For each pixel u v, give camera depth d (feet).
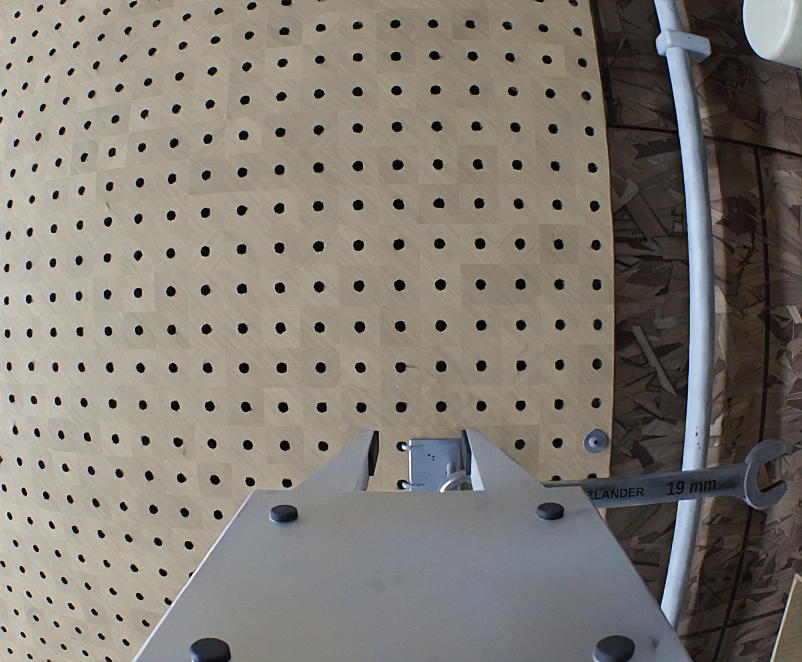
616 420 1.349
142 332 1.380
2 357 1.316
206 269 1.278
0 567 1.365
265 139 1.253
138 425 1.309
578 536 0.376
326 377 1.283
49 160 1.276
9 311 1.307
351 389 1.283
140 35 1.246
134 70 1.253
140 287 1.287
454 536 0.388
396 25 1.303
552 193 1.237
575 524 0.395
